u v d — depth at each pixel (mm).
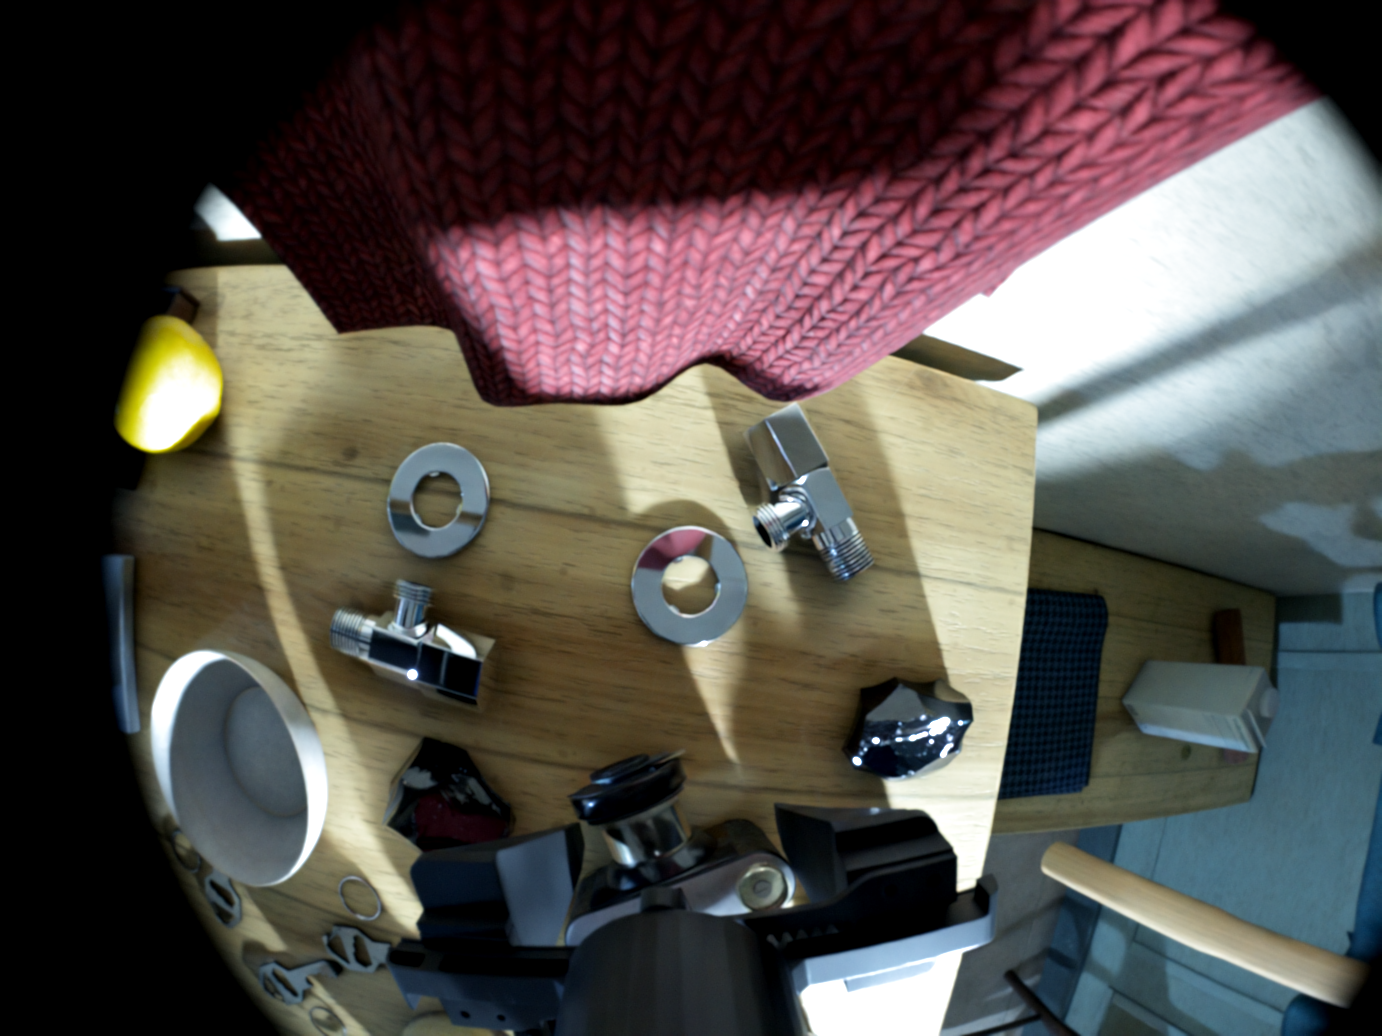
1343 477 345
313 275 98
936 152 64
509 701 242
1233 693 578
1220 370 270
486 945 132
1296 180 127
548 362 123
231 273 202
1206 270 196
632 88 53
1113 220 188
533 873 164
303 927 196
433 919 132
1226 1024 694
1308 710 774
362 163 72
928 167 67
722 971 106
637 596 258
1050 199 63
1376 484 333
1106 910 1114
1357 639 699
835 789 279
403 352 235
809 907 141
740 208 83
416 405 237
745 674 271
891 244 85
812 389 156
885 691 270
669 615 261
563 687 249
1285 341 221
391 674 211
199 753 174
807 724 277
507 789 238
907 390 302
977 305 275
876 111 60
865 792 282
